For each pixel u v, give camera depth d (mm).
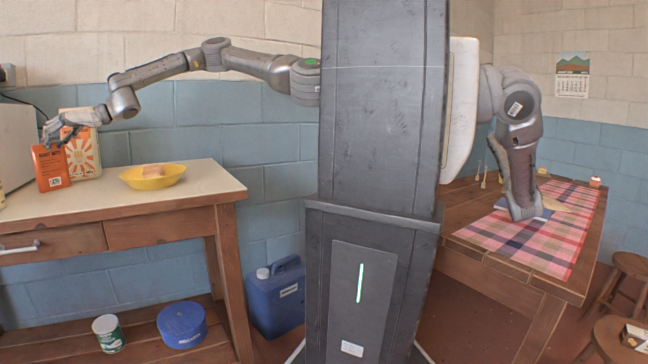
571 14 1606
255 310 1177
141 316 973
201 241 1194
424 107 357
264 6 1097
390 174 401
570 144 1844
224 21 1021
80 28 721
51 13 643
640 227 1377
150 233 598
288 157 1351
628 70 1335
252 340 1159
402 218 389
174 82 982
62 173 603
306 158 1411
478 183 1265
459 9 1875
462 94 426
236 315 780
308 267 495
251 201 1294
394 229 400
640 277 792
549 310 456
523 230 690
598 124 1614
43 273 801
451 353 1063
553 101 1918
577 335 1010
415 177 384
